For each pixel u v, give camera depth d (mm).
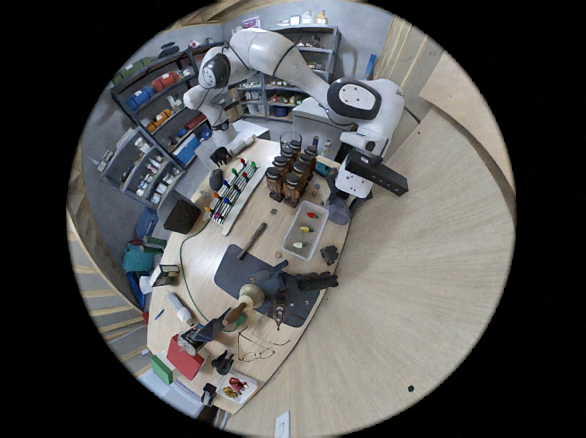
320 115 677
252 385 129
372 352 62
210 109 345
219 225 349
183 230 301
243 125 649
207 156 541
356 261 240
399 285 97
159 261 1001
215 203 365
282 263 264
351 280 219
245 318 244
